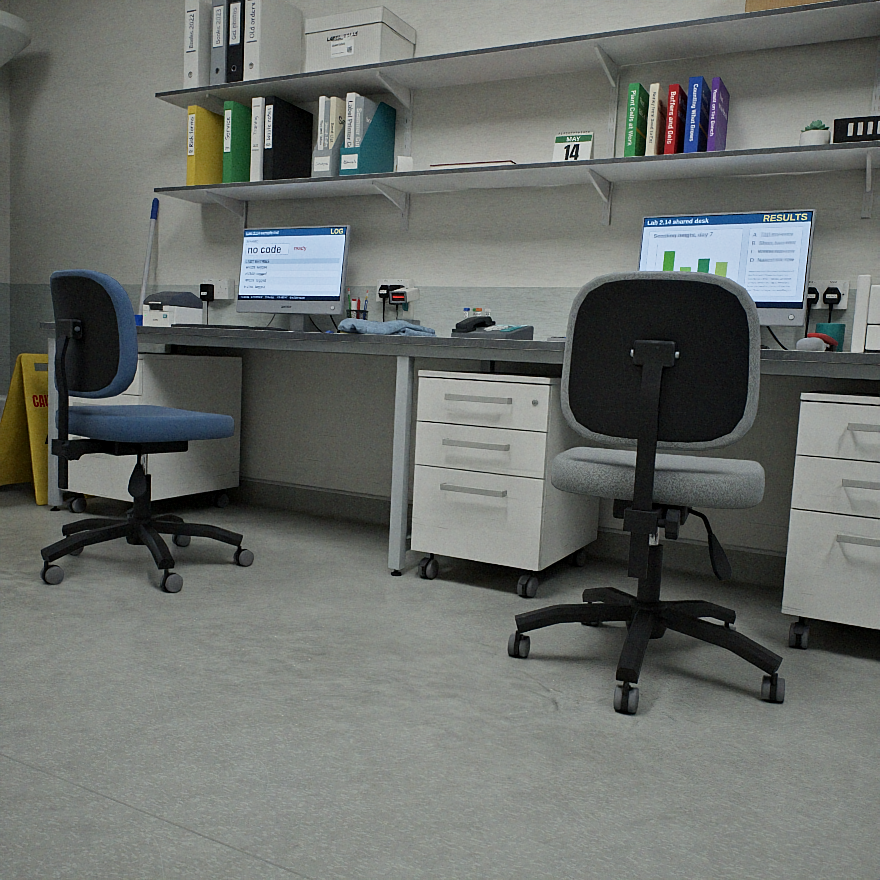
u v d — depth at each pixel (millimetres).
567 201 2952
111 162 3962
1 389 4366
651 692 1777
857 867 1179
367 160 3086
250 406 3645
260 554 2798
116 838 1160
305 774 1361
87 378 2299
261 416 3621
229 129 3292
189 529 2567
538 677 1830
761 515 2703
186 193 3475
